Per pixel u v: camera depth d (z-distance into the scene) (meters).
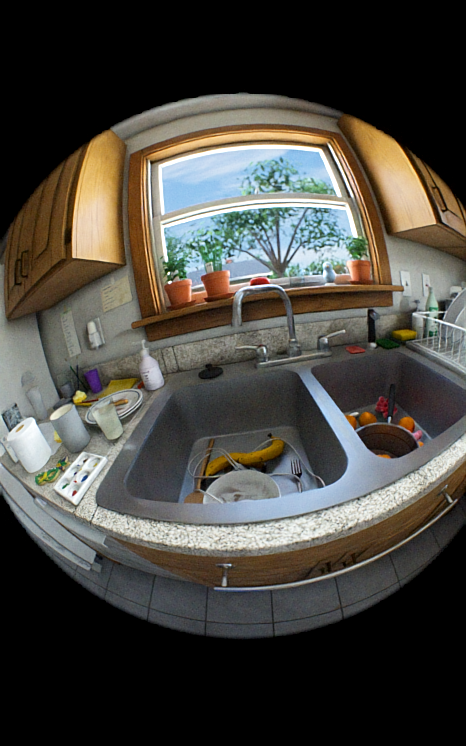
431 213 0.258
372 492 0.175
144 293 0.638
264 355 0.611
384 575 0.318
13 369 0.435
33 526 0.225
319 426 0.381
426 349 0.457
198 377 0.642
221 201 0.575
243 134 0.402
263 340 0.701
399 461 0.195
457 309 0.366
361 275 0.577
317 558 0.214
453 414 0.284
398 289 0.566
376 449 0.426
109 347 0.720
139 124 0.249
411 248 0.560
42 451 0.268
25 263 0.272
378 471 0.197
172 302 0.616
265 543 0.153
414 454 0.192
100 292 0.639
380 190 0.431
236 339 0.700
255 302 0.662
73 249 0.314
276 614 0.308
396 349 0.558
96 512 0.182
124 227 0.551
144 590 0.407
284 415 0.621
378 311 0.676
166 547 0.157
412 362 0.472
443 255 0.537
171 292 0.596
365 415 0.502
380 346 0.609
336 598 0.314
